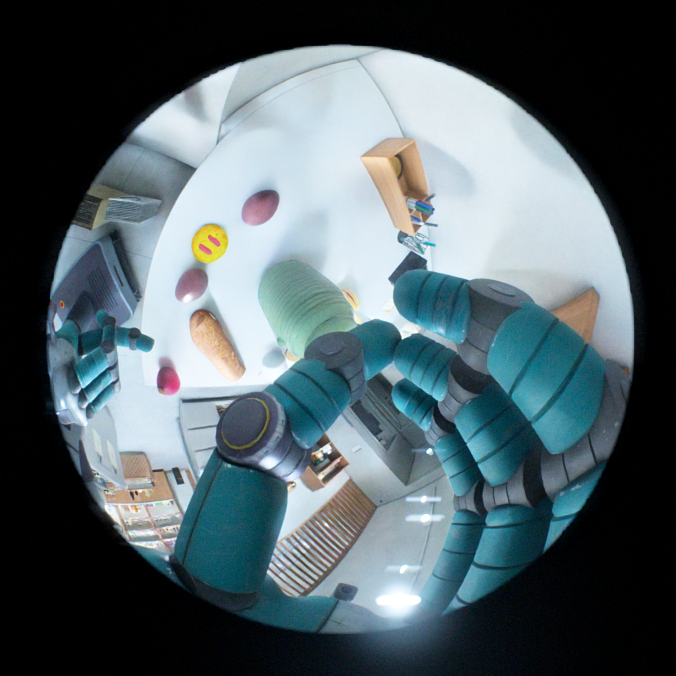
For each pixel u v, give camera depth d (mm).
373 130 173
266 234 277
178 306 236
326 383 70
